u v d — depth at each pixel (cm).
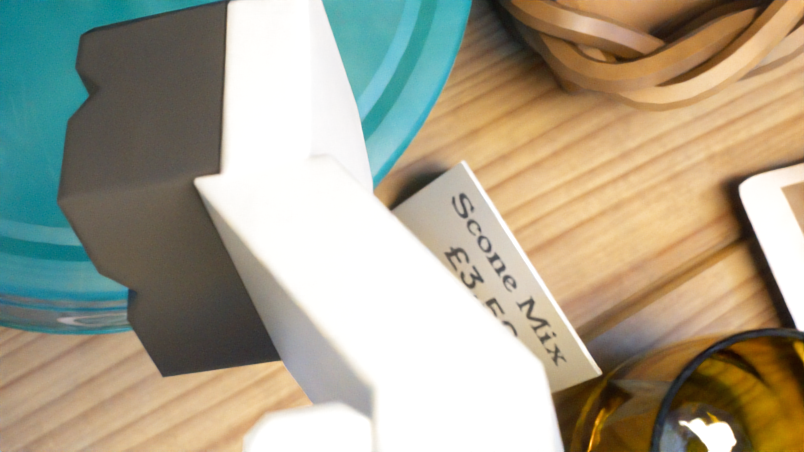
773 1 46.4
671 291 48.7
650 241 48.8
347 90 9.6
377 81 37.1
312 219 7.4
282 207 7.5
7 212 34.6
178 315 8.8
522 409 6.3
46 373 44.1
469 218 43.7
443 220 44.8
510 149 48.3
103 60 8.7
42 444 43.7
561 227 48.2
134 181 8.0
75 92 35.4
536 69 48.9
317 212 7.4
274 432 6.5
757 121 50.3
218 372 45.1
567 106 48.9
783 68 50.8
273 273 7.2
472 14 48.7
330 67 9.1
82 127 8.4
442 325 6.7
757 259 49.5
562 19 41.4
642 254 48.7
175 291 8.6
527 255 47.8
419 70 37.3
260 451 6.4
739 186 49.8
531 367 6.4
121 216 8.1
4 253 34.5
